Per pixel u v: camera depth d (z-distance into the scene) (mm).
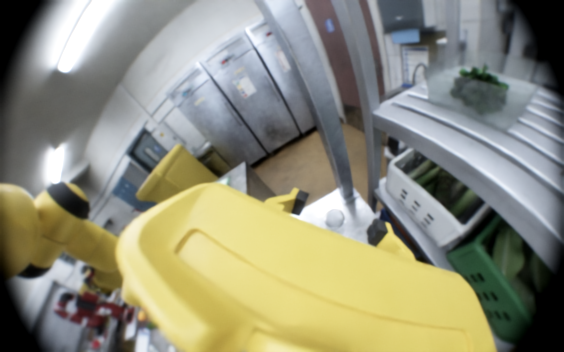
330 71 1635
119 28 730
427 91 217
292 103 2053
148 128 2354
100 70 985
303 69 215
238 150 2368
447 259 219
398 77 797
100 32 560
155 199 1513
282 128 2293
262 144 2402
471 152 106
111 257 212
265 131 2262
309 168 1966
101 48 735
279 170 2286
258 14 1620
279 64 1645
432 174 326
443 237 228
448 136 140
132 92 1812
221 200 77
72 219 123
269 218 72
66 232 108
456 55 182
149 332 448
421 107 202
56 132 824
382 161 1416
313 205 580
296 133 2406
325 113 279
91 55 678
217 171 2531
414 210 326
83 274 1449
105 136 2047
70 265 1296
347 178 433
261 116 2087
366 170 1464
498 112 93
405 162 383
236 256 52
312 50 195
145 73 1711
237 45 1435
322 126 300
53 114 631
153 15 961
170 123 2460
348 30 170
